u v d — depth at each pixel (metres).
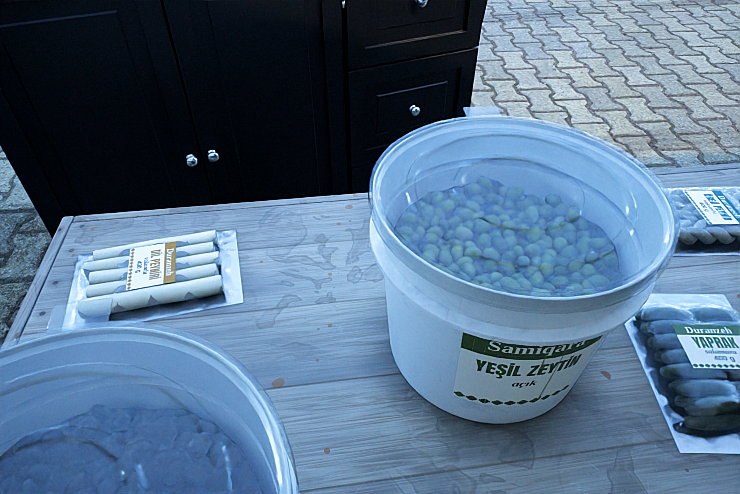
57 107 0.970
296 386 0.584
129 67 0.978
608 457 0.526
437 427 0.548
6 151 0.976
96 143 1.041
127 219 0.798
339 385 0.585
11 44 0.879
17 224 1.746
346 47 1.139
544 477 0.510
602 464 0.520
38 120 0.973
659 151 2.108
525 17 3.240
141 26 0.946
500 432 0.545
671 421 0.554
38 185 1.040
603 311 0.419
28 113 0.958
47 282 0.699
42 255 1.636
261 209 0.818
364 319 0.655
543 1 3.471
